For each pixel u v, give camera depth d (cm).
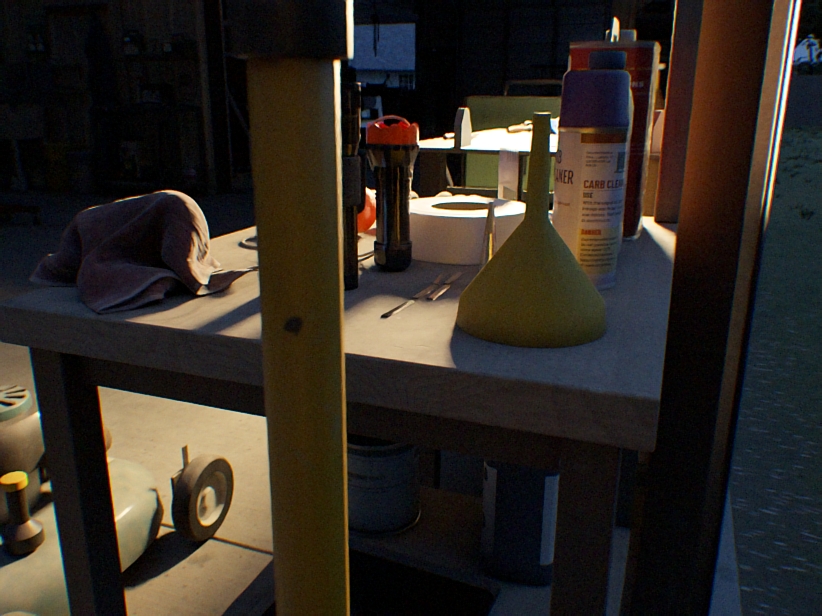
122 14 685.7
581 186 64.4
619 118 63.0
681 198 110.7
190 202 66.6
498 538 103.5
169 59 651.4
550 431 46.0
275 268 18.2
